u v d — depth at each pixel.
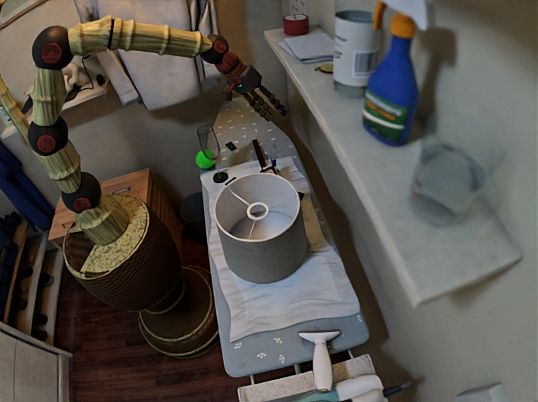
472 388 0.409
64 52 0.474
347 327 0.692
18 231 1.507
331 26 0.683
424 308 0.575
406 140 0.404
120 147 1.473
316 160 1.241
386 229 0.328
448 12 0.293
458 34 0.294
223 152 1.126
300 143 1.476
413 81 0.332
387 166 0.388
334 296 0.743
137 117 1.363
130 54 0.936
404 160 0.392
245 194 0.831
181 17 0.886
